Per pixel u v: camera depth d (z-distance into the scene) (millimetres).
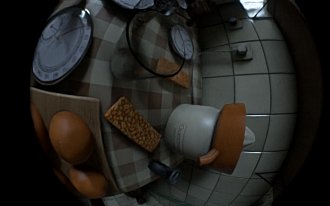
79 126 51
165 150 195
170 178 113
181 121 173
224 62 326
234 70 298
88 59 79
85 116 68
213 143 117
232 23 279
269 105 197
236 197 142
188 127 157
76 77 66
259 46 226
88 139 56
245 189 141
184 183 347
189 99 290
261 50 222
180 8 269
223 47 331
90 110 75
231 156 88
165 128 185
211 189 246
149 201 422
